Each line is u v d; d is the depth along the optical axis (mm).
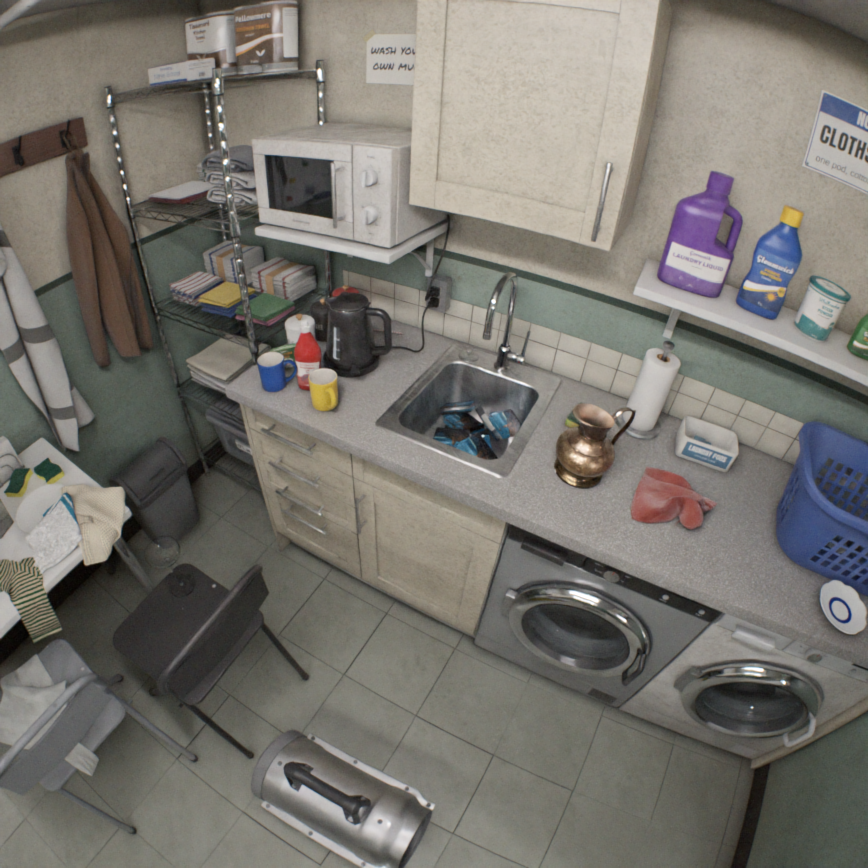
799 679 1026
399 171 1076
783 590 971
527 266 1401
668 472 1224
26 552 1145
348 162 1084
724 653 1150
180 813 1251
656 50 727
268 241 1839
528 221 1024
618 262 1255
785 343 926
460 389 1645
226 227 1903
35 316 1220
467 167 1020
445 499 1306
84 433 1668
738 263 1083
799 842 883
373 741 1512
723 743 1414
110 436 1790
